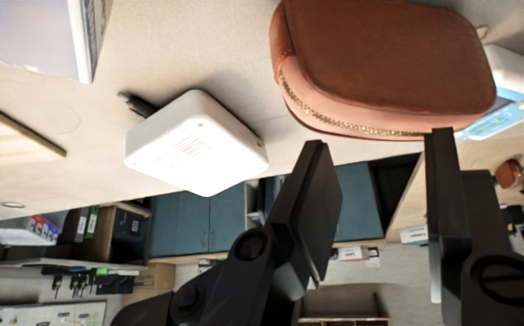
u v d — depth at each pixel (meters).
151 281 2.864
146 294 2.838
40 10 0.093
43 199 0.457
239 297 0.063
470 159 0.912
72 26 0.099
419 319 2.338
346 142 0.315
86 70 0.118
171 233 2.925
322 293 2.652
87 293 2.649
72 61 0.113
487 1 0.162
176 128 0.213
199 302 0.071
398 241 2.602
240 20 0.168
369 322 2.443
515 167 0.900
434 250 0.059
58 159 0.308
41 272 2.203
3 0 0.089
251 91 0.228
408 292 2.432
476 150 0.850
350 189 2.475
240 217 2.728
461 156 0.887
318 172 0.088
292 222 0.074
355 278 2.607
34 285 2.231
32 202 0.470
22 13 0.094
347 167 2.559
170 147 0.230
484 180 0.069
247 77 0.213
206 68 0.203
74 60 0.113
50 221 1.614
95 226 2.594
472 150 0.849
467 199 0.066
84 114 0.248
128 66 0.198
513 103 0.209
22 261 1.924
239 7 0.160
